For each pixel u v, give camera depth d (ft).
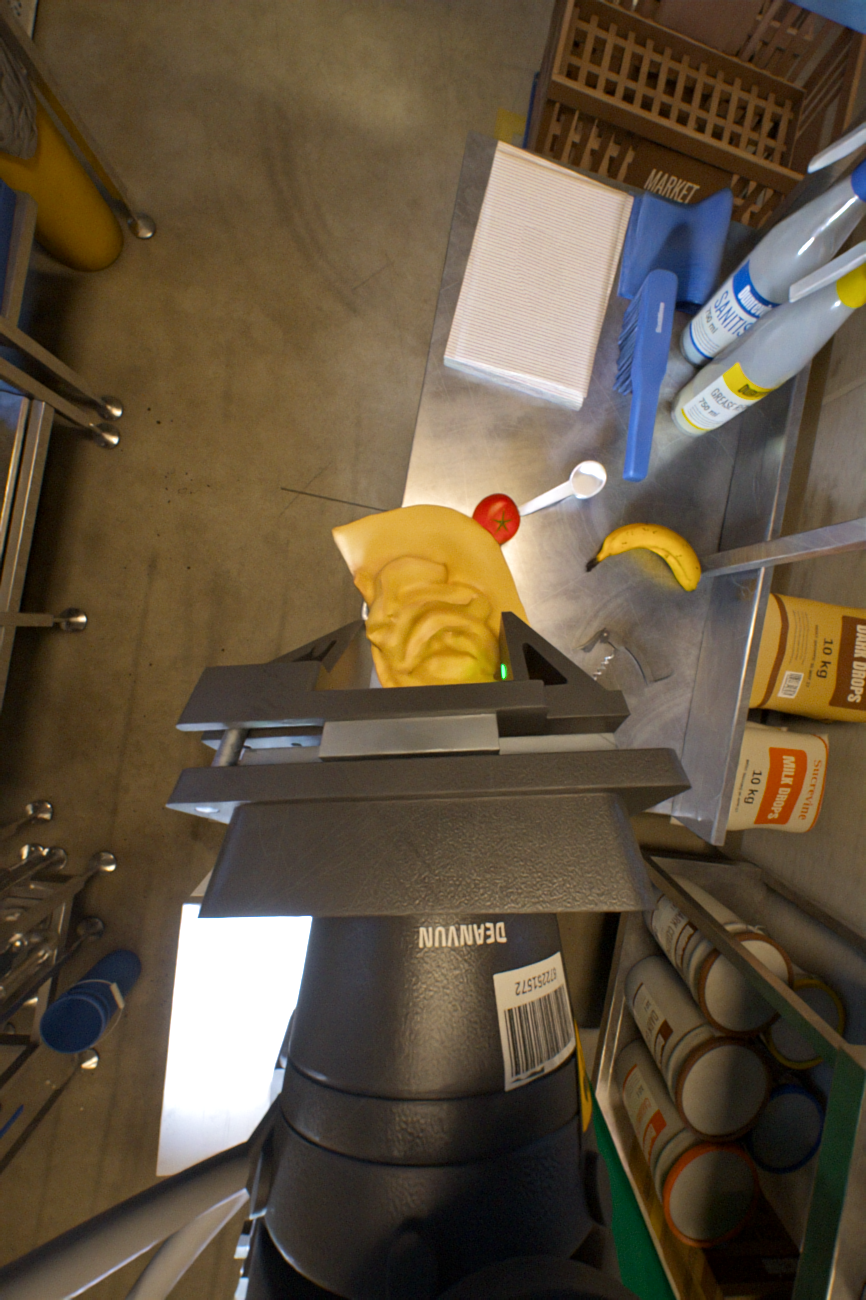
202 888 1.627
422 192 4.170
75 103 3.762
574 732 0.348
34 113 2.847
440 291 1.477
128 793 3.966
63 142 3.146
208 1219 0.170
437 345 1.479
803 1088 3.128
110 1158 4.030
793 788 3.263
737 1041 2.917
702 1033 3.003
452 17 4.163
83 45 3.758
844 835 3.445
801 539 1.185
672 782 0.202
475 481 1.509
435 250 4.201
